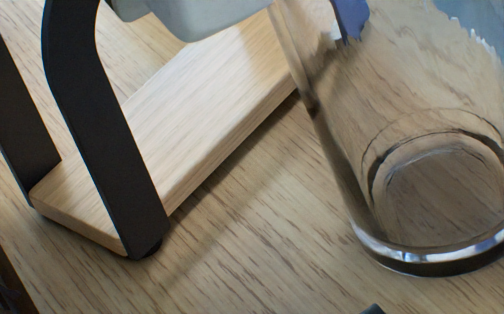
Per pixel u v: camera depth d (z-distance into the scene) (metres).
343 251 0.518
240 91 0.578
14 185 0.596
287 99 0.592
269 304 0.507
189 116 0.574
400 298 0.494
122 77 0.633
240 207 0.550
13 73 0.540
